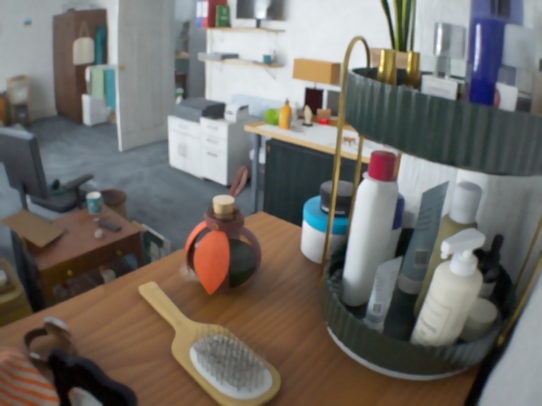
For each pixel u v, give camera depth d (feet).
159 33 14.459
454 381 1.031
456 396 0.962
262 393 1.011
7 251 7.430
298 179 9.031
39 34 18.145
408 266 1.438
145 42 14.057
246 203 10.821
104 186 11.392
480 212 1.560
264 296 1.541
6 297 4.258
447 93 0.876
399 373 1.077
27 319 1.216
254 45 12.137
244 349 1.182
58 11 18.618
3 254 7.285
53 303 4.886
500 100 0.874
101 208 6.398
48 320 1.106
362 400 1.009
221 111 12.159
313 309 1.466
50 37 18.762
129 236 5.829
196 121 11.772
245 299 1.517
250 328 1.351
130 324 1.310
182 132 12.236
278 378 1.078
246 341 1.283
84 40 17.001
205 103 12.004
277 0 11.120
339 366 1.164
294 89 11.570
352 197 1.567
